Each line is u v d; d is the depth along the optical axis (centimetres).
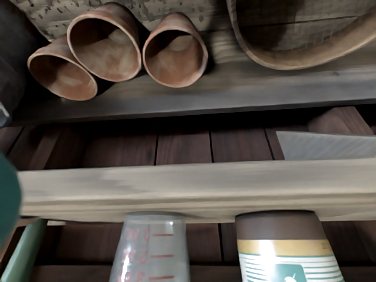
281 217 12.0
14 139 47.4
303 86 33.0
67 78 35.9
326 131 34.7
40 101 37.9
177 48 35.3
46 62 31.9
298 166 8.6
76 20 22.5
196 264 26.0
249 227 12.9
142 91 36.5
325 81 33.1
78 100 35.8
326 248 11.2
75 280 25.5
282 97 32.0
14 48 27.8
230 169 8.8
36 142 46.3
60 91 34.5
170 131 43.9
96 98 36.7
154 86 37.0
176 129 44.1
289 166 8.6
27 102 38.1
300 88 32.8
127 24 24.9
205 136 42.1
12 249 25.4
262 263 11.4
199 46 29.7
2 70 25.6
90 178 9.3
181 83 32.6
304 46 35.7
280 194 8.1
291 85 33.4
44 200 9.0
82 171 9.6
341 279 10.6
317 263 10.4
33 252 15.1
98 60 30.7
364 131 29.2
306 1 29.1
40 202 9.2
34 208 11.0
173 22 24.4
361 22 30.6
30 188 9.3
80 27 25.7
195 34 24.2
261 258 11.5
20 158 44.0
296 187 8.1
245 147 39.8
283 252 10.9
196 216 16.1
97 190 8.9
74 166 39.0
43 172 9.8
